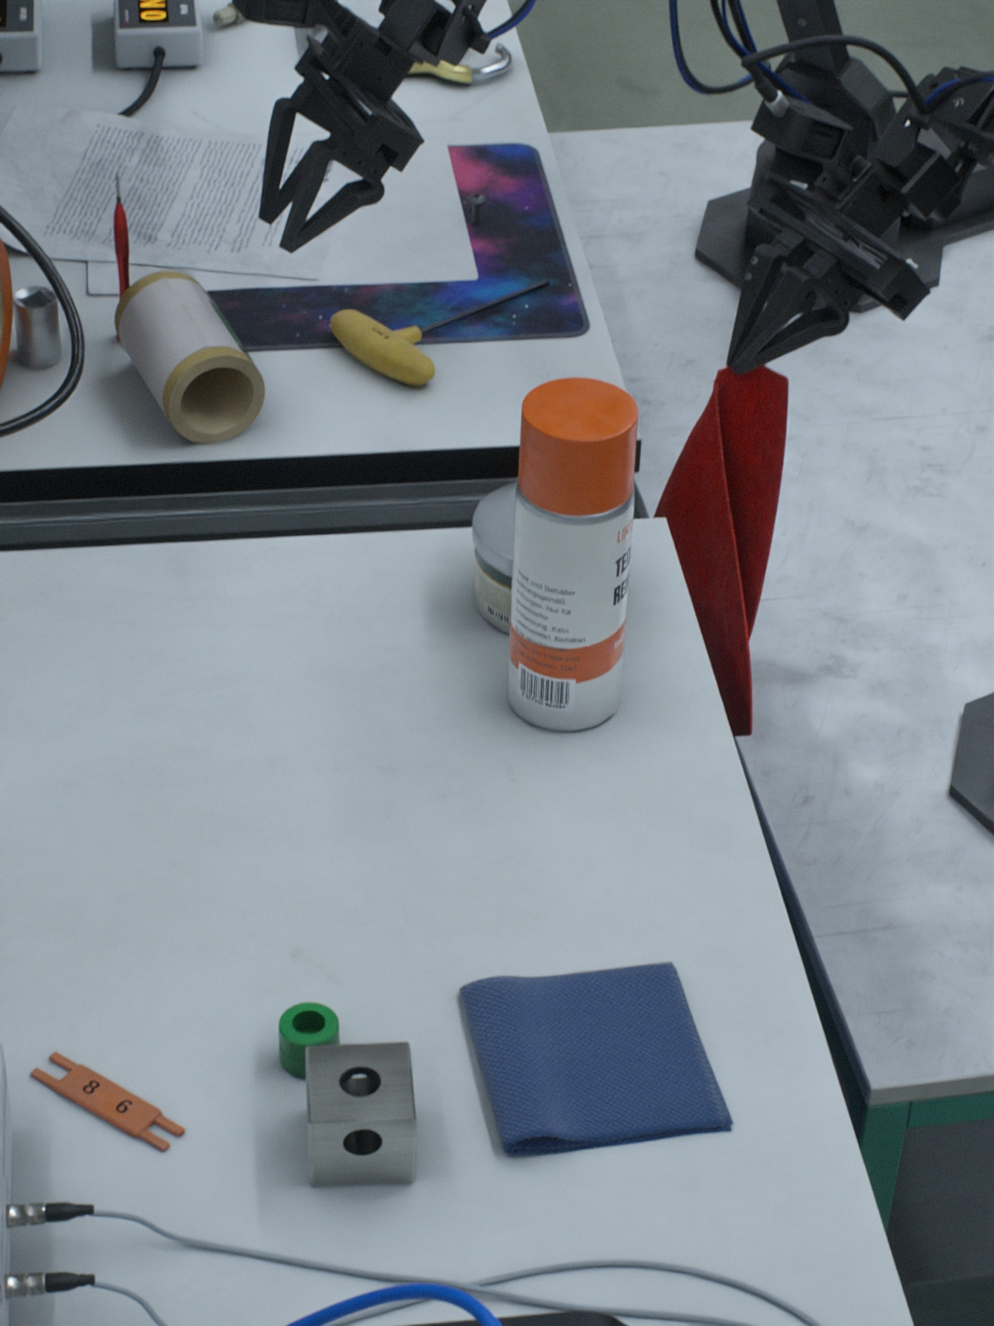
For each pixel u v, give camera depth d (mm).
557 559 1470
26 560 1661
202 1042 1347
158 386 1748
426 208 2021
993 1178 1984
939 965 1604
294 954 1397
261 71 2198
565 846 1469
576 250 1982
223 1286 1228
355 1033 1355
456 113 2149
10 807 1481
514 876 1449
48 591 1637
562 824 1483
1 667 1578
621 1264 1242
